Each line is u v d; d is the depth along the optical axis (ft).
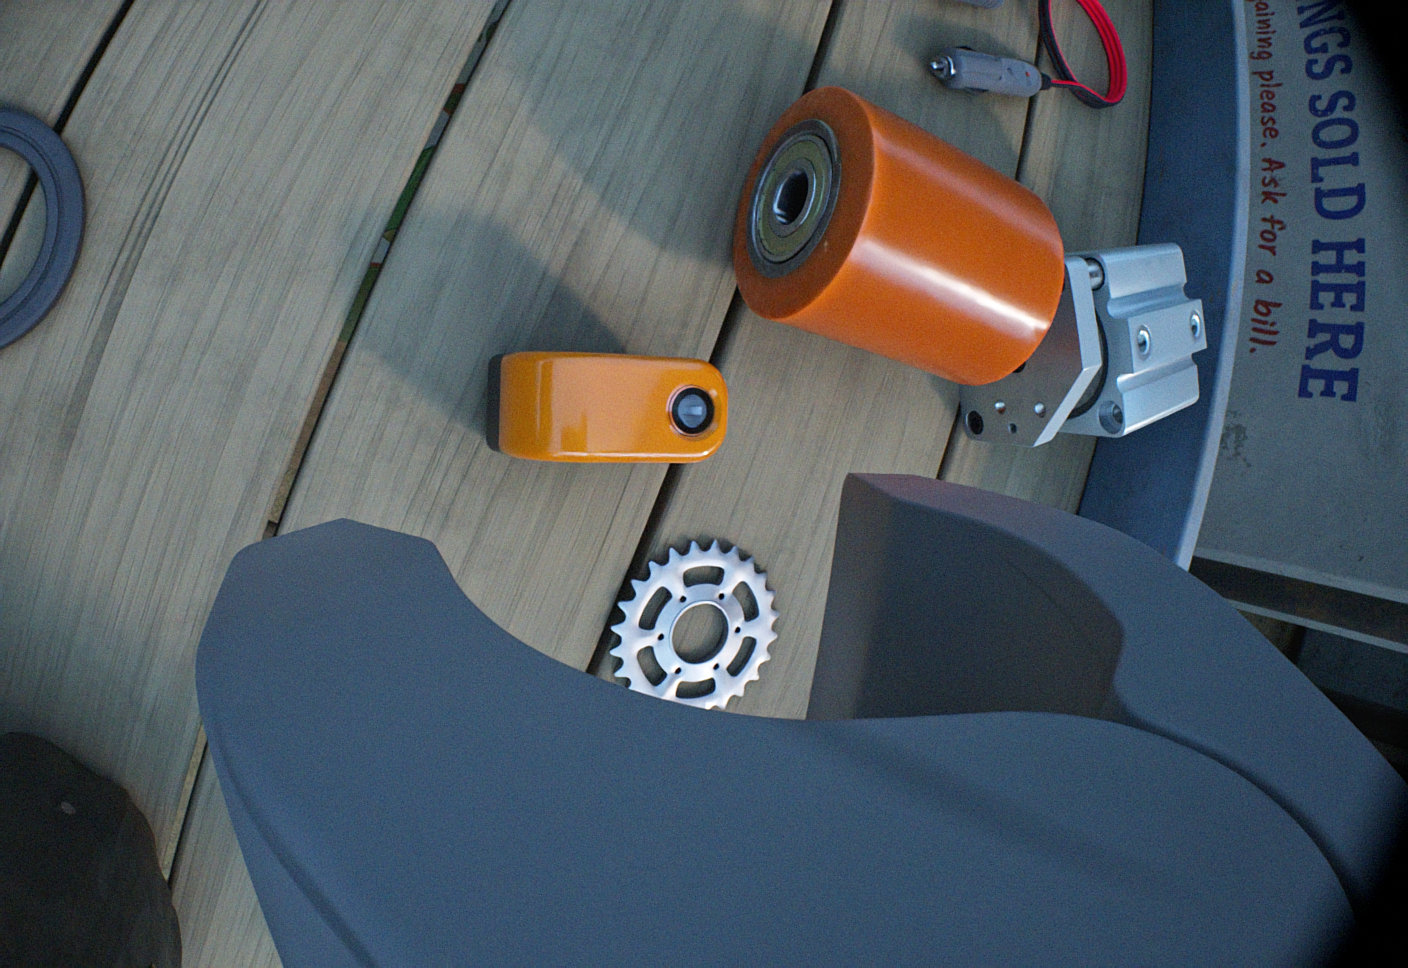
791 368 1.051
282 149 0.851
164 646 0.868
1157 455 1.112
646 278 0.985
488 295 0.935
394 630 0.218
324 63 0.851
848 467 1.092
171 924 0.789
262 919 0.929
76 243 0.779
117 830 0.747
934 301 0.813
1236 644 0.176
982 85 1.052
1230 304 1.025
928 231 0.769
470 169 0.914
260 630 0.226
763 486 1.056
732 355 1.025
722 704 1.058
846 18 1.032
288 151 0.853
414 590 0.246
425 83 0.886
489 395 0.900
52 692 0.832
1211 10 1.091
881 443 1.105
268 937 0.933
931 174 0.766
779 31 1.005
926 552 0.316
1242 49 1.036
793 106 0.895
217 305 0.851
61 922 0.550
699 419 0.833
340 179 0.873
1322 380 3.024
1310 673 5.702
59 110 0.774
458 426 0.941
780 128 0.909
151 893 0.743
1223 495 3.570
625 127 0.959
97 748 0.853
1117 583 0.218
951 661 0.304
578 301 0.965
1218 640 0.179
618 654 1.008
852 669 0.382
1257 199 3.630
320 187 0.868
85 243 0.799
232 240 0.847
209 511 0.870
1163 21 1.230
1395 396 2.510
